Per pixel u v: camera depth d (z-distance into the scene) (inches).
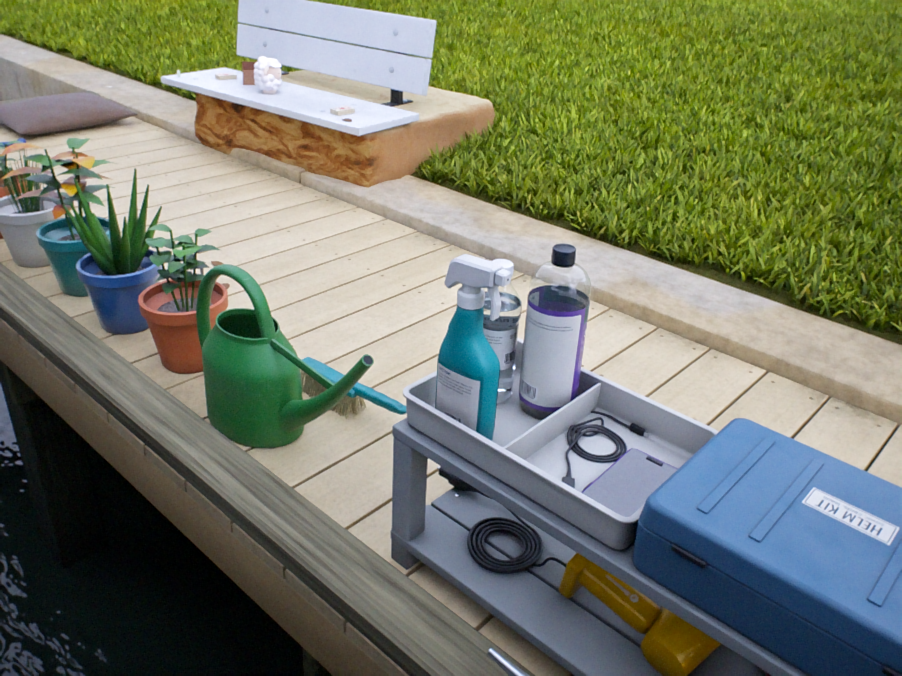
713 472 32.80
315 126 101.01
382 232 90.29
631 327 72.59
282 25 117.24
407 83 105.92
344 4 190.58
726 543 29.15
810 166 101.00
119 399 55.18
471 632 39.00
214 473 48.67
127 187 99.40
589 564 38.74
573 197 94.73
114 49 157.80
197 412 57.28
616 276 78.90
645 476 37.21
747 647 29.56
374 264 82.22
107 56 157.90
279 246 85.16
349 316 71.68
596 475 37.76
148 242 56.57
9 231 74.78
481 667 37.23
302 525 45.04
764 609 28.64
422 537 43.96
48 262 77.66
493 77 135.85
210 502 48.91
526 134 113.02
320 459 53.21
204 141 116.75
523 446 37.91
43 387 65.70
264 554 45.65
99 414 57.92
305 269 80.47
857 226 86.47
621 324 73.02
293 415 51.78
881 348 68.16
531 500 36.16
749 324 71.03
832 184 93.09
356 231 90.15
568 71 139.17
